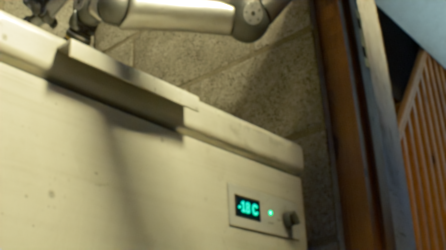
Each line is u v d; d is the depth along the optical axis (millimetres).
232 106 1481
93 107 831
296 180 1139
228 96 1502
